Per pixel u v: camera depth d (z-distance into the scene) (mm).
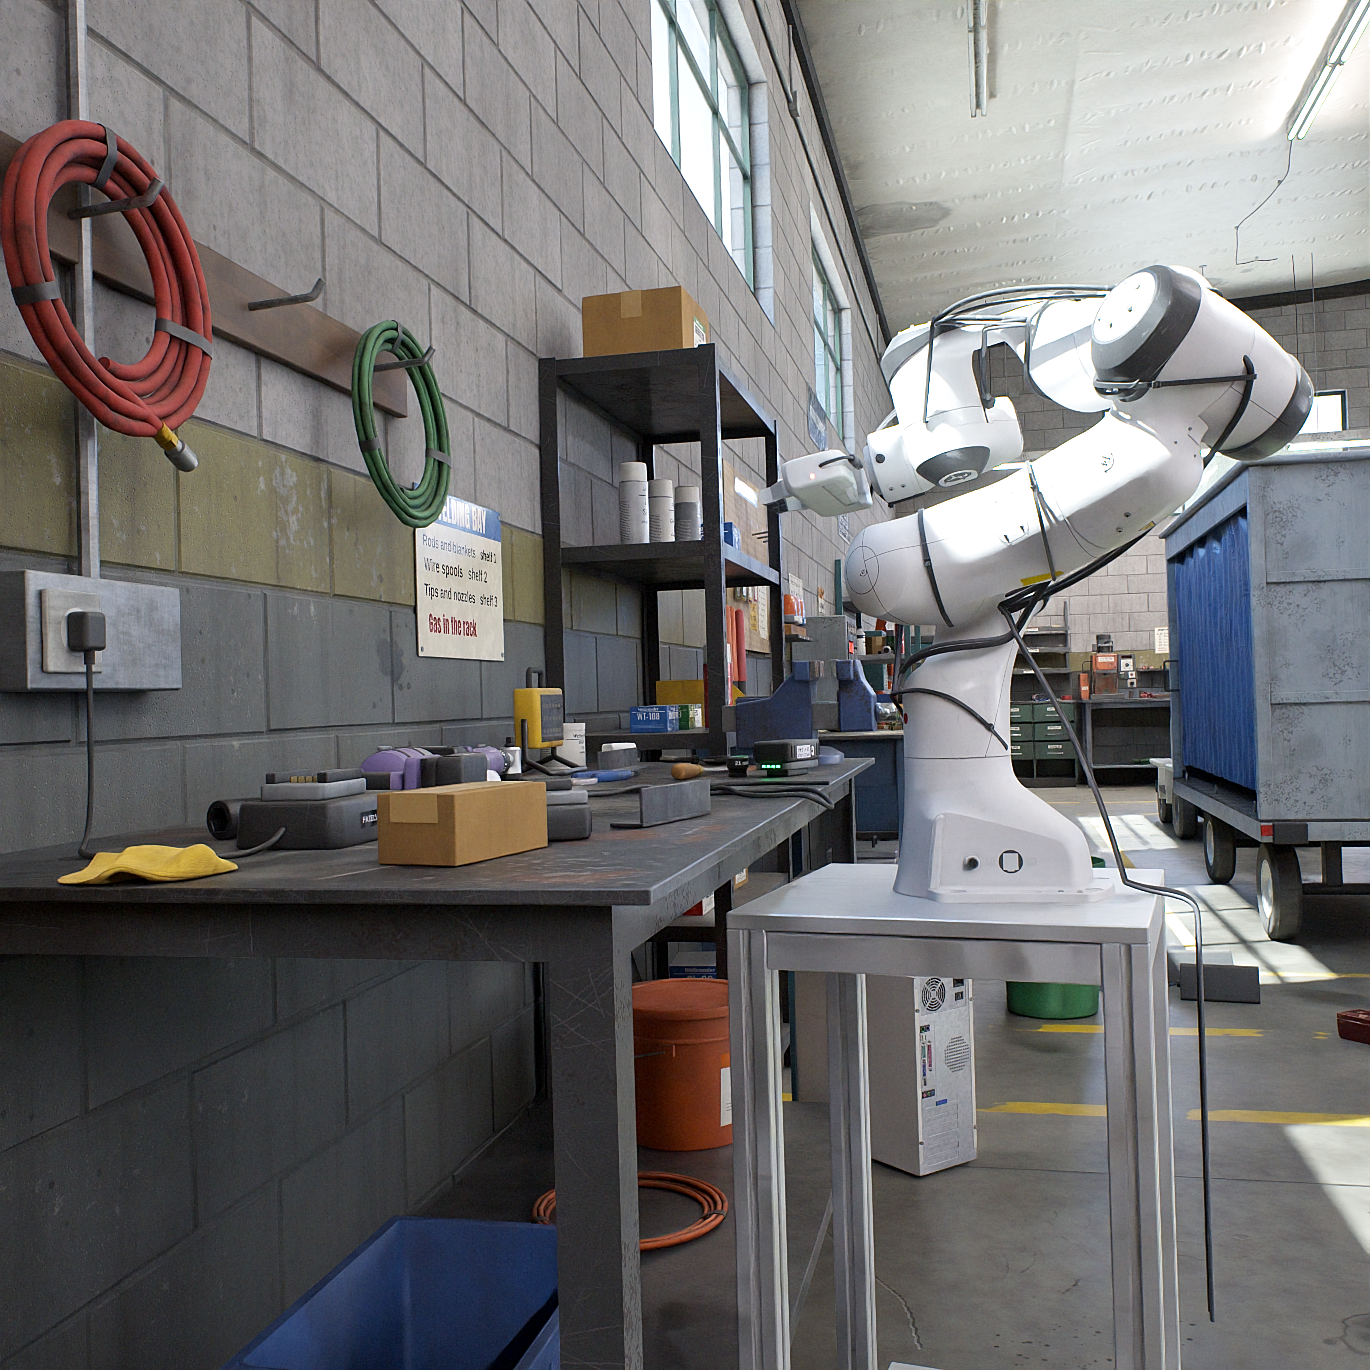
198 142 1733
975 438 1540
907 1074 2899
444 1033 2406
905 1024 2901
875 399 12646
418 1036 2299
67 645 1379
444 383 2501
